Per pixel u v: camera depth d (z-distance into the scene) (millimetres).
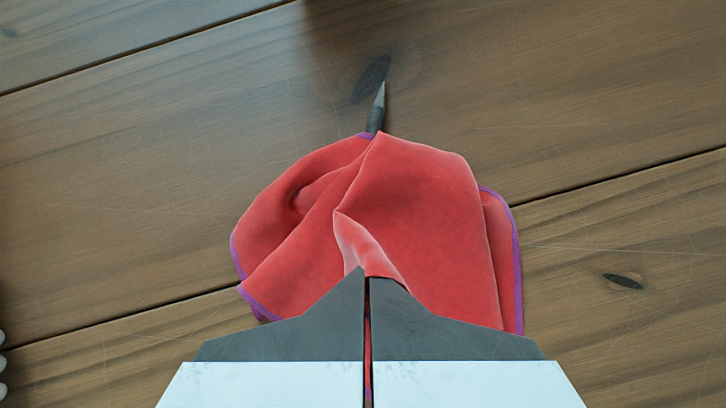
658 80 182
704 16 187
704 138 173
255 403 58
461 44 201
